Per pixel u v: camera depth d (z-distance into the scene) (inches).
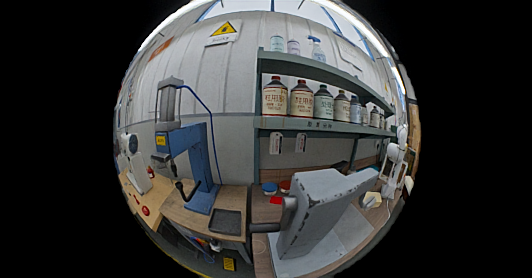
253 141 25.70
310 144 27.27
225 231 11.34
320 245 7.56
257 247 9.32
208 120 23.70
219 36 18.88
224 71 21.82
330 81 20.05
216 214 14.60
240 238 10.62
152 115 21.21
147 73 15.82
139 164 10.98
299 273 2.86
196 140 15.38
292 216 5.80
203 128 18.03
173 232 17.88
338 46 22.01
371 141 30.52
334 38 21.82
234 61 22.14
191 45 18.62
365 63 24.44
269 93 16.93
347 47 21.98
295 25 20.42
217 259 15.30
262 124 14.99
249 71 23.11
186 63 20.11
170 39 13.68
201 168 17.66
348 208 14.07
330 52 23.25
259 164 26.93
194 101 22.53
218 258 16.16
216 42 19.33
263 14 17.87
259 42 20.91
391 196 7.79
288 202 5.34
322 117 18.56
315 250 6.87
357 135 25.79
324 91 17.93
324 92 17.74
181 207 13.15
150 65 15.05
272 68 18.03
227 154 25.68
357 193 5.44
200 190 18.54
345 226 9.85
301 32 21.26
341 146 28.62
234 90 23.70
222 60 21.68
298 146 23.21
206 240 10.43
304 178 6.06
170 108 8.71
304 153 27.58
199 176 17.92
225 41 19.65
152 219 4.99
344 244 5.79
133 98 15.50
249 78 23.48
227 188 23.09
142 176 11.19
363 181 5.45
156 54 13.76
